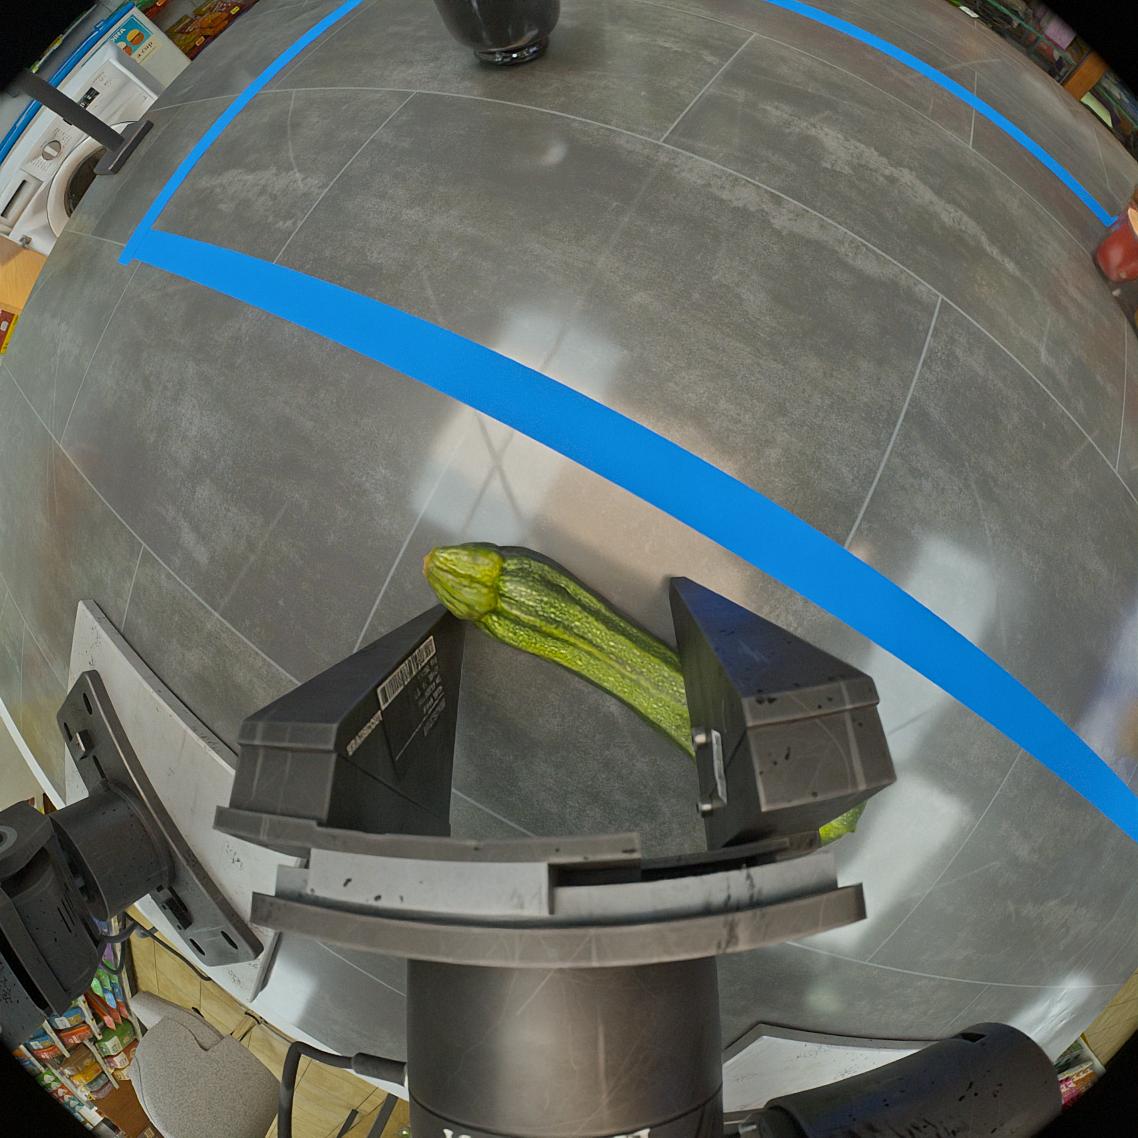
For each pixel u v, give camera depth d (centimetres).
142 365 20.3
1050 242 14.7
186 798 19.0
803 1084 16.0
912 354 16.3
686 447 17.5
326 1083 122.6
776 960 17.4
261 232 19.3
